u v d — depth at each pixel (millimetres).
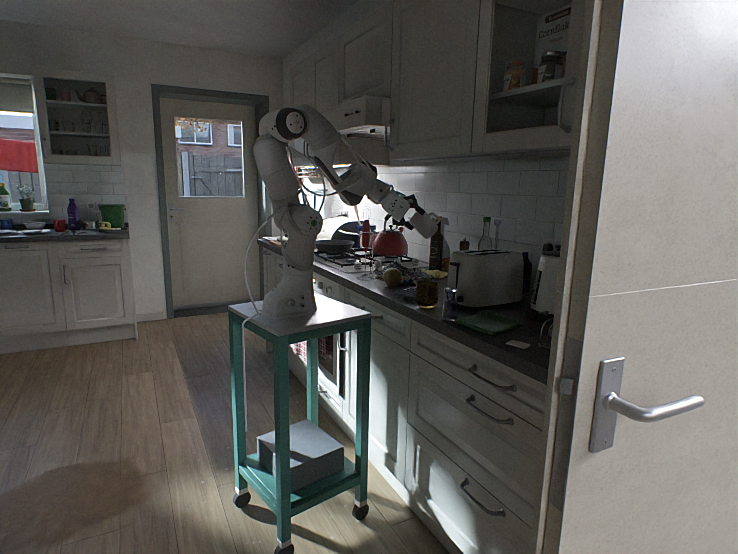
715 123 627
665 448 727
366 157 2811
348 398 2282
